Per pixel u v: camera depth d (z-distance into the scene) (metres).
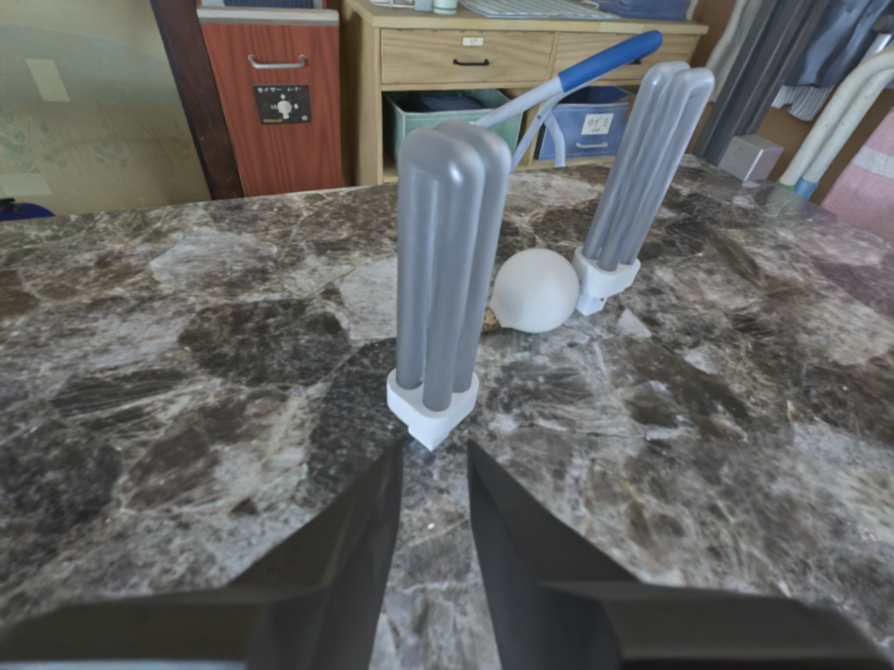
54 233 0.320
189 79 1.496
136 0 1.339
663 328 0.295
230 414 0.221
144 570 0.168
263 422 0.219
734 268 0.356
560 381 0.254
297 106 1.306
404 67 1.238
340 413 0.227
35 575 0.164
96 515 0.181
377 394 0.237
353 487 0.094
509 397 0.243
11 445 0.200
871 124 1.504
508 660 0.082
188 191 1.756
